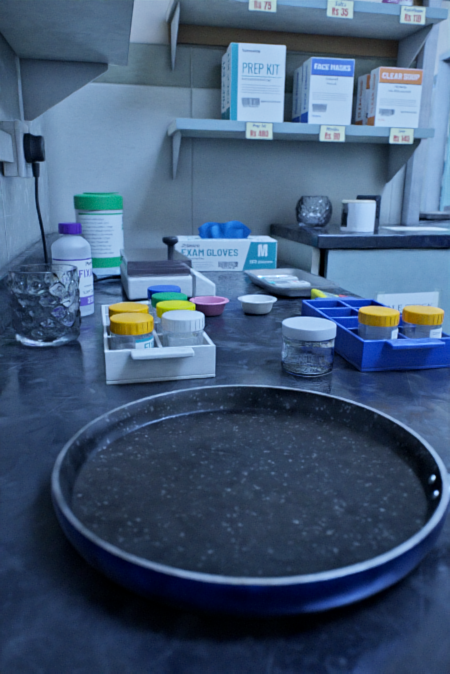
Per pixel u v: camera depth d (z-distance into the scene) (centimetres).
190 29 135.0
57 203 139.8
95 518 29.0
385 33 140.0
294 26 135.0
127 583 23.5
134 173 141.7
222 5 120.3
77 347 63.1
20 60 99.8
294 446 37.6
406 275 124.6
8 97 89.3
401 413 45.5
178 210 146.6
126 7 70.9
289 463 35.3
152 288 67.8
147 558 25.9
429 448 33.0
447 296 128.3
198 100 140.1
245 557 26.1
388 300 125.3
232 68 123.1
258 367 56.8
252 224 151.8
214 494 31.7
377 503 30.6
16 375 53.4
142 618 23.5
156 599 23.1
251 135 125.3
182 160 143.3
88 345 63.9
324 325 54.1
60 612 23.8
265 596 21.7
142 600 24.5
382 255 122.0
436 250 124.4
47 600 24.4
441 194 467.4
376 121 133.6
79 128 136.1
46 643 22.1
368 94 139.8
